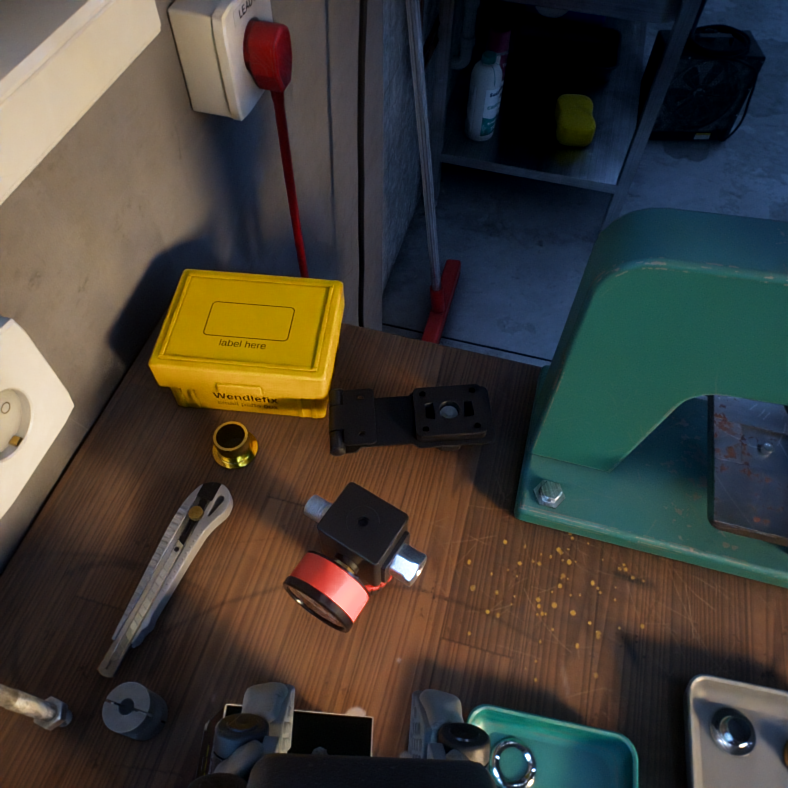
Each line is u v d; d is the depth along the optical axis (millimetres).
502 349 1745
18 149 291
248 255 709
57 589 422
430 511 456
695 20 1501
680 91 2148
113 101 433
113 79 344
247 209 679
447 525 450
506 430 494
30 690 388
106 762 368
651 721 384
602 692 392
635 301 320
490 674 397
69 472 469
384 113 1390
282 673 396
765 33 2683
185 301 484
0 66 285
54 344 431
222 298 486
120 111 442
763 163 2203
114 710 350
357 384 516
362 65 756
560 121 1887
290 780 79
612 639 409
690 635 411
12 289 383
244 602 419
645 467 457
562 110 1915
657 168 2181
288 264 841
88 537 442
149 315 539
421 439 445
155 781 363
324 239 970
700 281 300
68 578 426
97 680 392
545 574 432
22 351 339
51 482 462
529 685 394
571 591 426
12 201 368
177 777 365
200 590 423
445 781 81
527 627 413
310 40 740
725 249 299
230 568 431
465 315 1808
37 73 292
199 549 438
